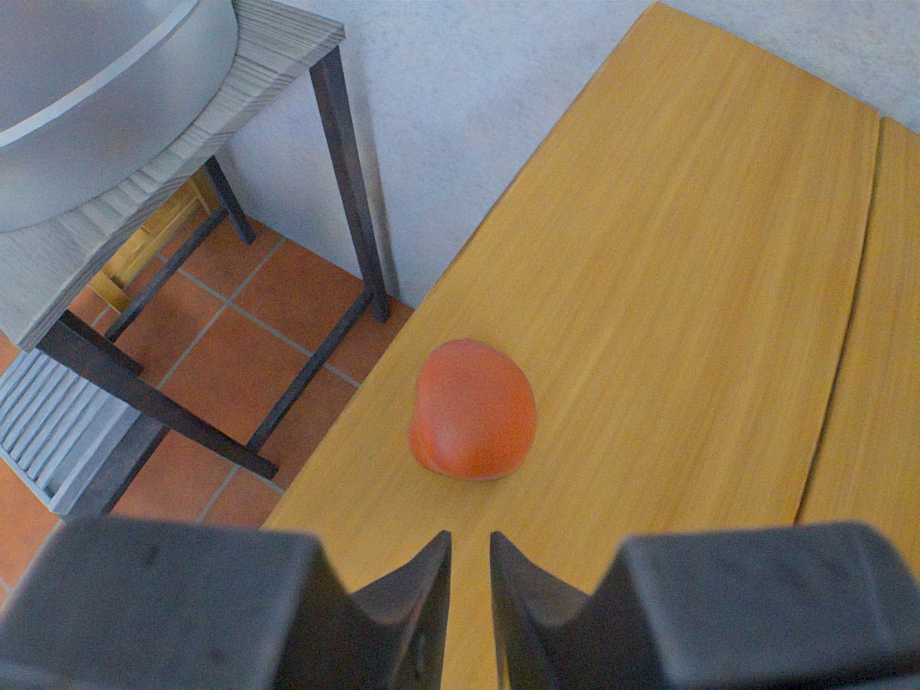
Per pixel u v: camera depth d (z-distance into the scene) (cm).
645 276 22.7
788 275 23.2
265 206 106.7
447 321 21.3
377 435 19.3
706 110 27.6
